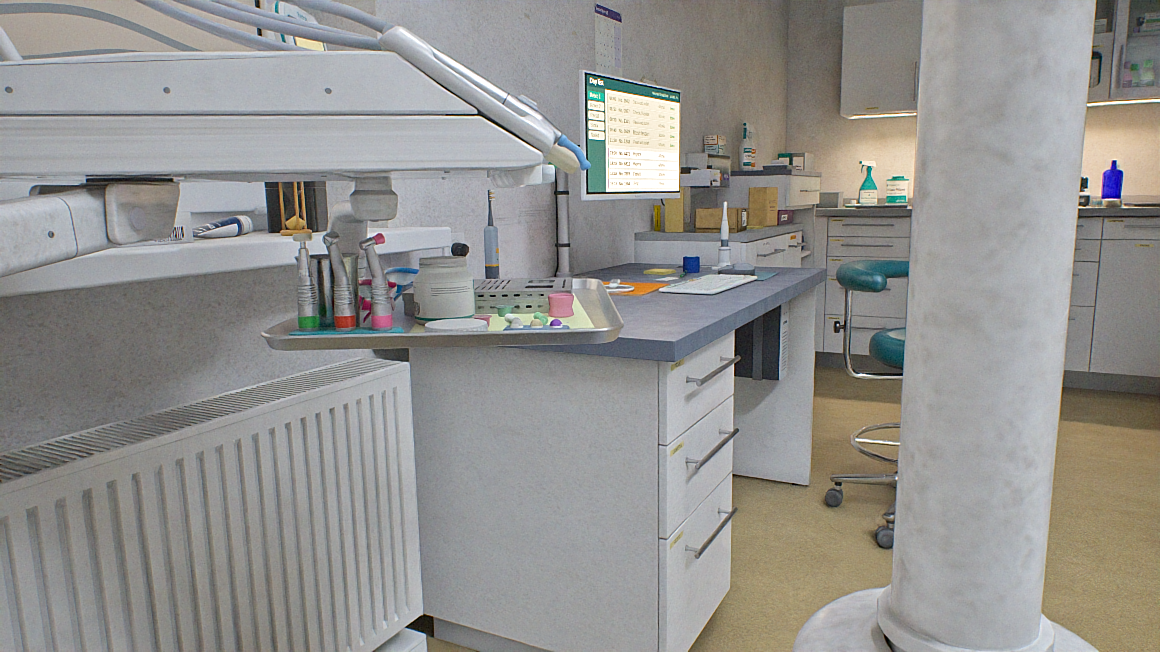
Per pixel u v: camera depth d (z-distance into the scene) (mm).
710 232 2829
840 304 4359
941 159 212
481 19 2011
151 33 1473
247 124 644
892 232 4175
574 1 2432
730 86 3862
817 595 1977
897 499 242
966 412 215
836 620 265
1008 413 211
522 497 1624
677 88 3241
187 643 1168
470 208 2021
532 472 1602
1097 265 3771
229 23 1621
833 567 2122
